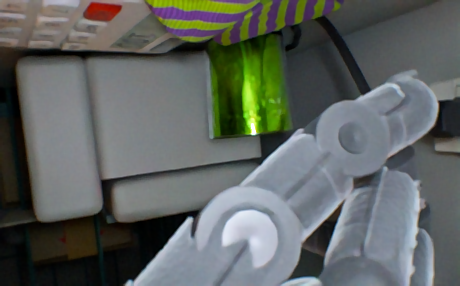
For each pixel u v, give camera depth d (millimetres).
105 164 332
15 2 153
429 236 129
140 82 341
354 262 88
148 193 345
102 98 329
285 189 91
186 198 357
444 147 267
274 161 97
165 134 349
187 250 85
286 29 331
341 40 229
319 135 96
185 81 356
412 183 111
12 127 561
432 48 297
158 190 348
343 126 97
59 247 651
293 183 92
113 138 333
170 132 351
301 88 457
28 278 1304
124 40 230
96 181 330
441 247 310
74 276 1357
